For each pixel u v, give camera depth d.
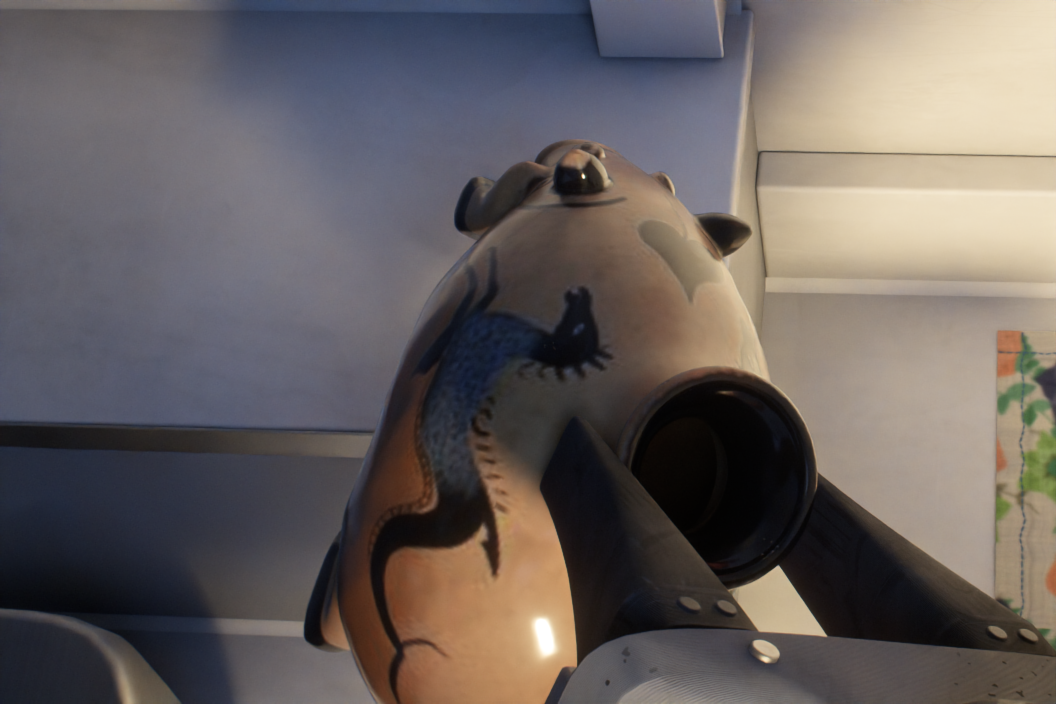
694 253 0.641
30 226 0.905
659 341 0.614
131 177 0.915
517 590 0.595
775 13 0.952
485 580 0.595
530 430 0.599
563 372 0.604
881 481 1.002
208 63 0.943
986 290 1.048
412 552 0.600
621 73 0.934
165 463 0.884
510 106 0.927
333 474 0.885
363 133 0.923
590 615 0.537
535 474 0.597
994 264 1.037
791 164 1.010
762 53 0.970
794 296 1.050
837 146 1.011
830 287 1.051
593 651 0.491
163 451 0.868
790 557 0.606
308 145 0.921
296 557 0.932
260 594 0.955
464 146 0.918
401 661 0.604
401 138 0.921
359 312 0.881
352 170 0.914
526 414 0.600
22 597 0.967
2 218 0.907
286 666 0.965
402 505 0.605
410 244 0.896
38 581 0.957
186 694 0.959
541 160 0.678
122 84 0.939
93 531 0.924
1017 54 0.964
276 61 0.942
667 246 0.635
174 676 0.963
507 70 0.937
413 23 0.950
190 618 0.973
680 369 0.610
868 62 0.971
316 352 0.872
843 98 0.988
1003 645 0.561
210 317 0.881
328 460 0.878
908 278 1.047
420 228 0.899
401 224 0.900
